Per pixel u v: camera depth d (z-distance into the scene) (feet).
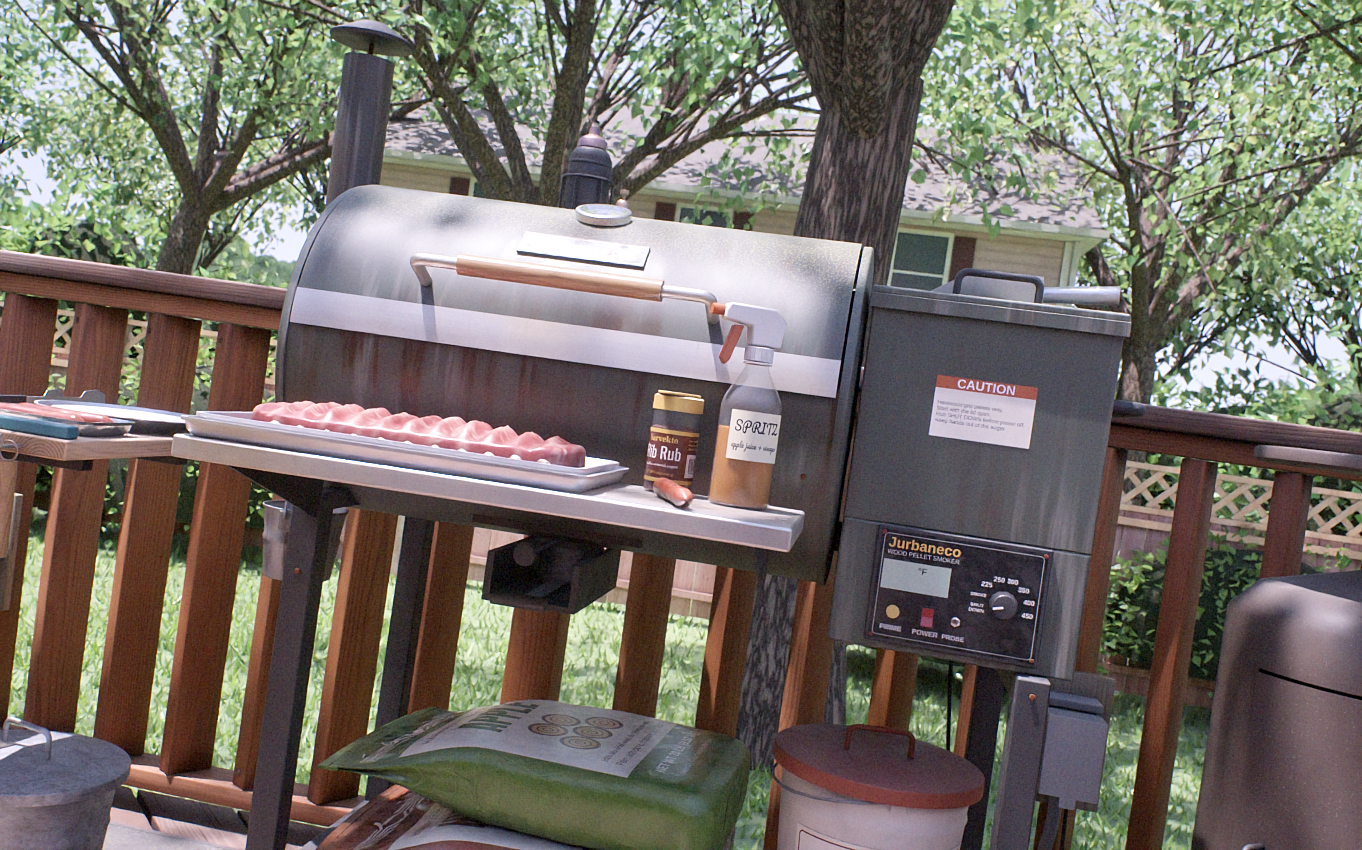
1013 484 4.884
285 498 4.932
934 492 4.930
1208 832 5.242
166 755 7.511
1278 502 6.577
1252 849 4.851
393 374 5.130
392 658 6.547
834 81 17.100
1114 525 6.855
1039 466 4.870
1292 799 4.828
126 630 7.599
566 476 4.127
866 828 5.105
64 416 5.120
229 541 7.612
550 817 5.266
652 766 5.418
